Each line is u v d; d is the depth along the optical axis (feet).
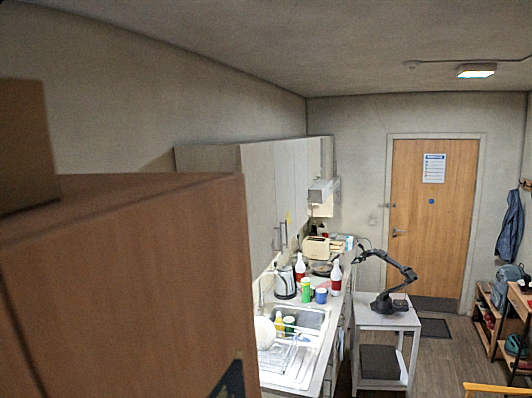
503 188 9.697
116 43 3.072
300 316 7.017
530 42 3.751
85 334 0.765
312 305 7.104
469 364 8.680
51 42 2.370
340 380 8.532
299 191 6.743
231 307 1.598
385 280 11.817
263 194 4.678
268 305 7.161
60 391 0.682
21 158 0.901
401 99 10.002
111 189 1.270
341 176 11.295
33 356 0.621
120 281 0.886
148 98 3.625
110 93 3.074
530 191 8.548
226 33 3.642
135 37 3.321
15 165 0.881
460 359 8.934
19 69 2.134
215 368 1.454
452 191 10.251
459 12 2.962
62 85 2.538
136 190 1.210
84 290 0.765
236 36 3.785
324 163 9.732
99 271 0.811
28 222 0.774
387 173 10.725
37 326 0.636
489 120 9.319
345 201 11.493
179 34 3.539
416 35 3.849
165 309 1.090
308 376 4.964
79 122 2.752
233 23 3.310
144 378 0.983
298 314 7.024
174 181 1.417
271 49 4.486
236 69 5.770
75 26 2.573
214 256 1.410
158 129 3.839
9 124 0.849
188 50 4.266
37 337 0.634
